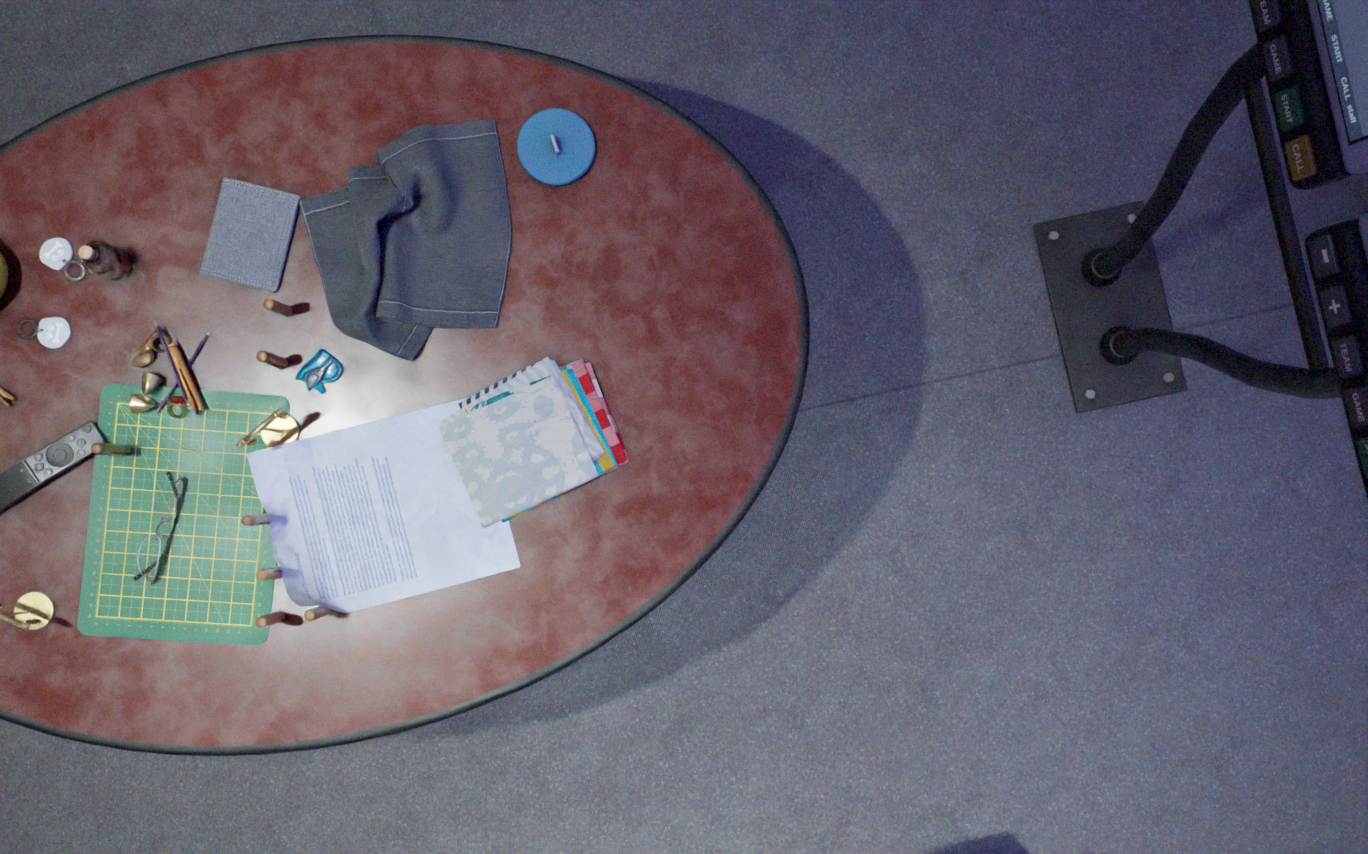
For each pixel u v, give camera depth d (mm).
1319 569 2461
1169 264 2487
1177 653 2454
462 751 2447
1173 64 2504
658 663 2454
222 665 1928
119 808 2443
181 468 1939
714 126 2500
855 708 2450
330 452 1941
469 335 1950
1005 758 2445
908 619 2457
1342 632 2455
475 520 1937
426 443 1942
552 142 1950
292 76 1967
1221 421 2473
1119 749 2446
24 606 1927
